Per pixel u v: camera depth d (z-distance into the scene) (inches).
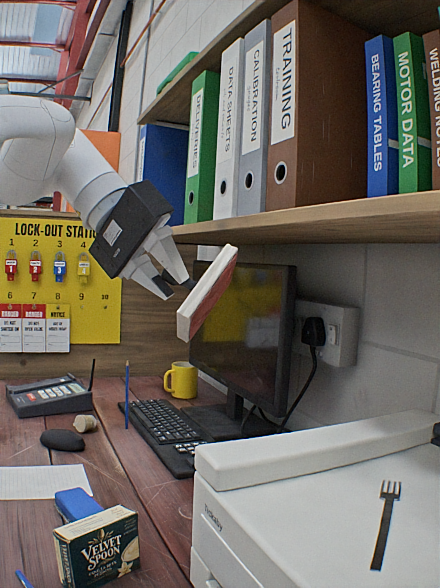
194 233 33.61
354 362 33.87
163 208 20.90
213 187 34.57
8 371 53.37
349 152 24.17
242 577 14.23
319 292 38.66
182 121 51.09
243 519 14.88
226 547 15.52
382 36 19.63
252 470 17.29
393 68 19.98
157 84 89.04
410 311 29.07
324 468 18.84
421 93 18.51
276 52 23.77
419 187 18.64
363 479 18.03
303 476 18.44
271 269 35.71
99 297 57.41
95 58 169.45
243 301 39.96
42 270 54.17
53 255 54.60
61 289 55.33
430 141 18.85
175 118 49.99
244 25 27.46
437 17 22.21
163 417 42.10
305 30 21.99
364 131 24.77
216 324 45.17
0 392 46.68
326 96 23.02
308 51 22.17
